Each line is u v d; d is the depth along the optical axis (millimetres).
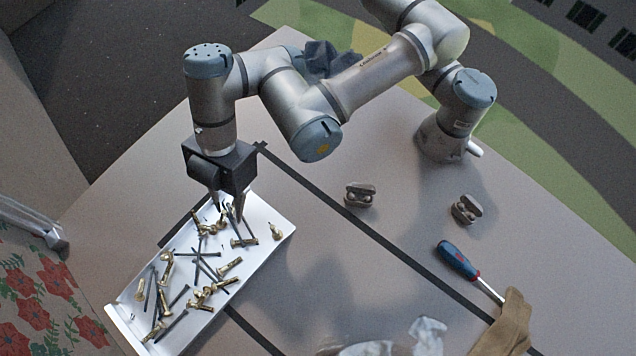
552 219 594
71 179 1304
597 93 6683
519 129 9125
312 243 583
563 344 464
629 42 5486
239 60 366
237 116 722
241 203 514
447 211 610
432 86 569
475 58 9792
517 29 8255
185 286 530
